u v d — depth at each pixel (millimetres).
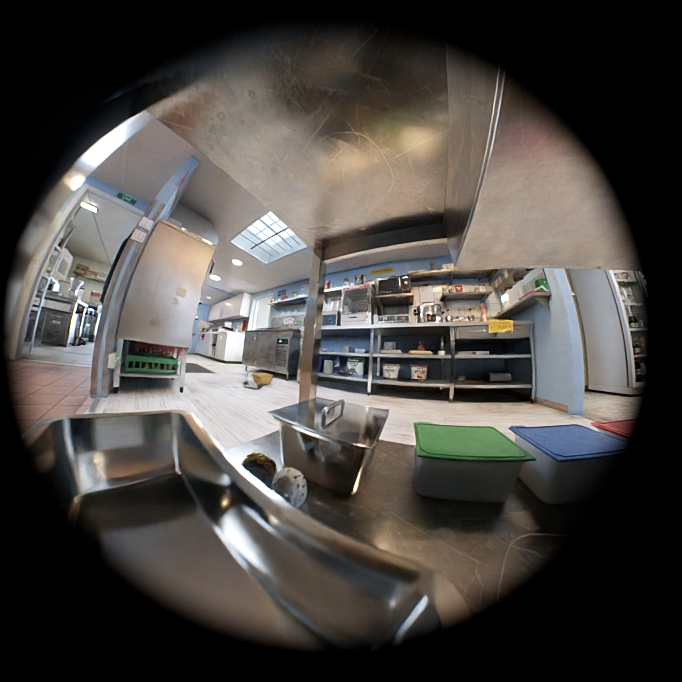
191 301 1078
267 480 154
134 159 520
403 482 173
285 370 2333
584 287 680
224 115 109
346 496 155
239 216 1617
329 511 129
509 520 58
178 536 55
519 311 1127
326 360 2792
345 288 2195
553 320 666
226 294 4630
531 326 930
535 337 896
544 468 77
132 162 534
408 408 1222
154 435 121
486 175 96
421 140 144
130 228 1486
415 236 353
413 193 258
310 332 452
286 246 2605
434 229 327
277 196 302
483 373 1397
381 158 196
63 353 675
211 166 894
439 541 70
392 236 387
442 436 186
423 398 1548
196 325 5145
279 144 178
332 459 172
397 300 2105
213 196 1246
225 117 112
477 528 68
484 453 120
